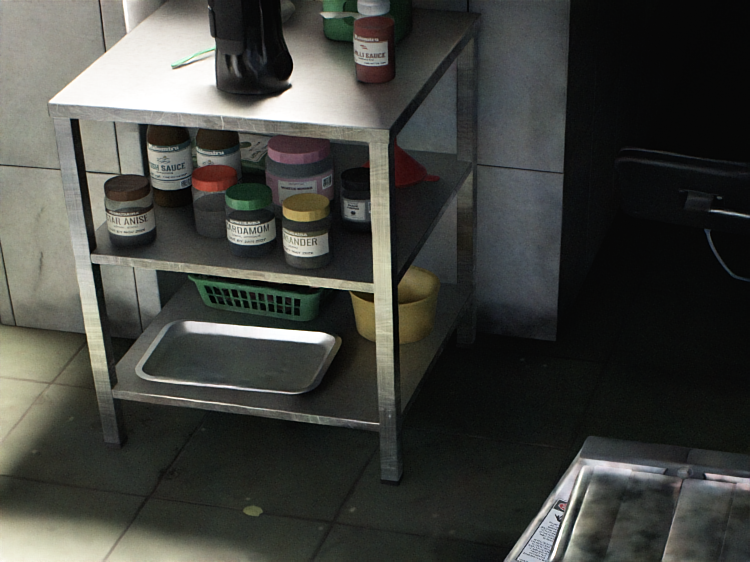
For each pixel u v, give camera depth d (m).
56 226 3.231
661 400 3.208
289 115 2.557
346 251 2.805
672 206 3.136
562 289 3.318
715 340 3.366
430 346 3.109
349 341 3.124
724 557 1.733
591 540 1.755
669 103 4.208
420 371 3.047
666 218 3.179
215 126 2.577
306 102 2.592
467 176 3.040
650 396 3.218
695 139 4.051
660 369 3.292
